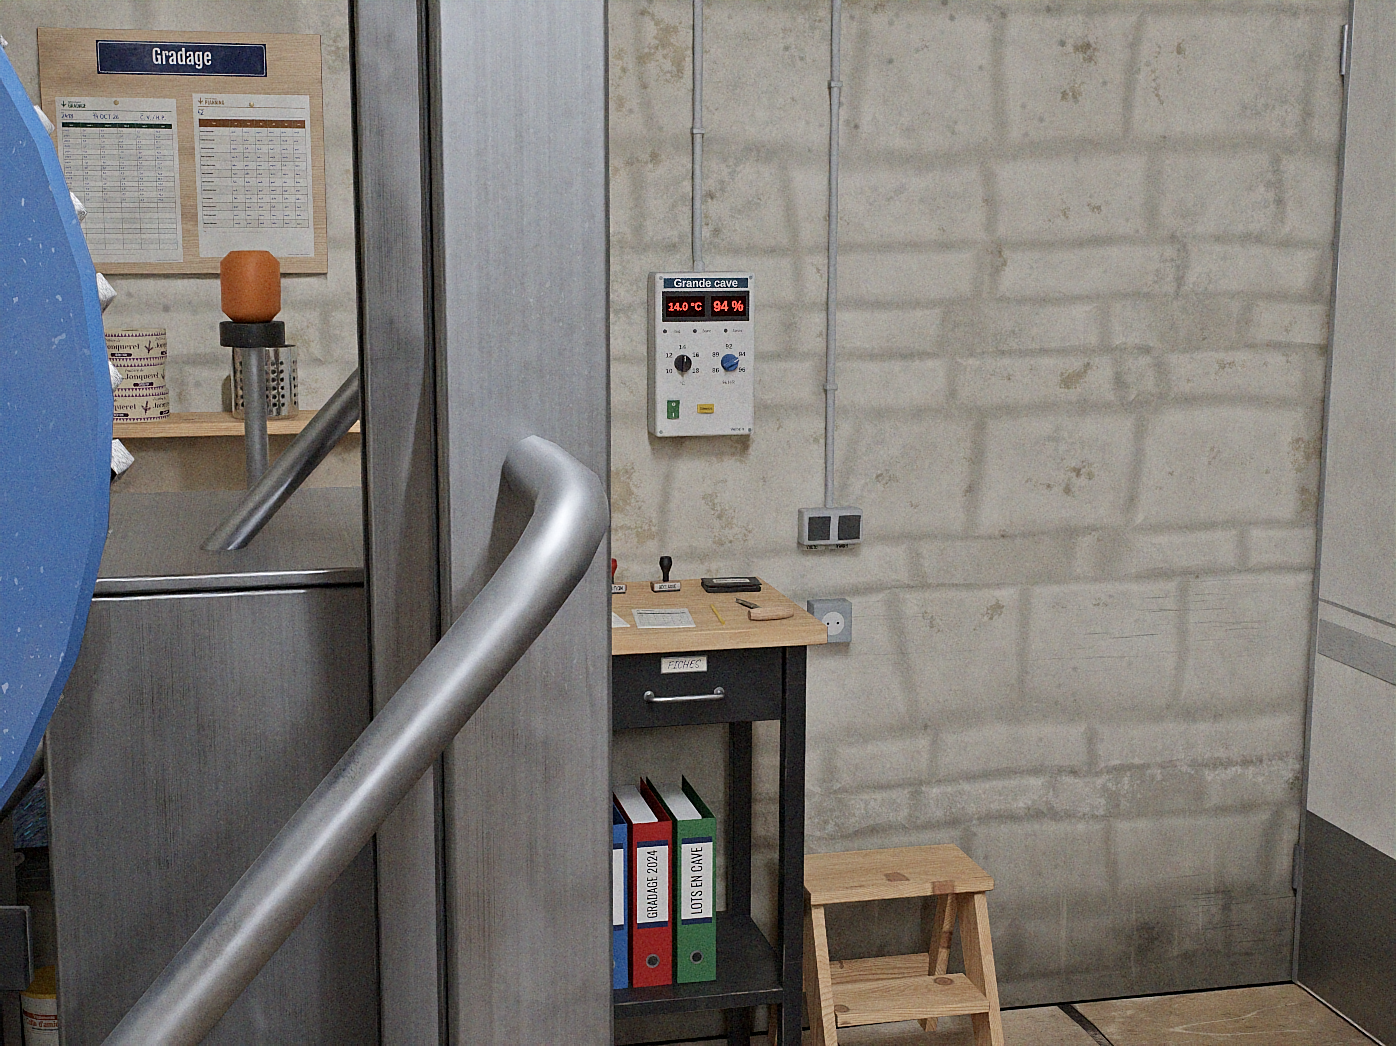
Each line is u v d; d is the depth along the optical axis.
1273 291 4.098
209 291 3.602
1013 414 4.003
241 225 3.573
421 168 0.956
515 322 0.937
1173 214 4.019
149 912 1.690
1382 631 3.958
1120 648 4.158
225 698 1.674
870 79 3.822
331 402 1.748
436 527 0.973
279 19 3.547
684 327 3.721
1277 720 4.277
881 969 4.034
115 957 1.690
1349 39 3.999
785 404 3.890
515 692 0.968
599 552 0.966
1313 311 4.124
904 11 3.816
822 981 3.681
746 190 3.802
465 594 0.954
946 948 3.997
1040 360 3.998
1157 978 4.302
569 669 0.972
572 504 0.804
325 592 1.679
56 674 0.772
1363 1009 4.079
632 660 3.410
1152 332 4.048
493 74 0.915
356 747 0.776
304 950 1.728
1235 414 4.126
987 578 4.055
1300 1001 4.266
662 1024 4.049
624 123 3.724
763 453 3.896
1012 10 3.867
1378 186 3.917
